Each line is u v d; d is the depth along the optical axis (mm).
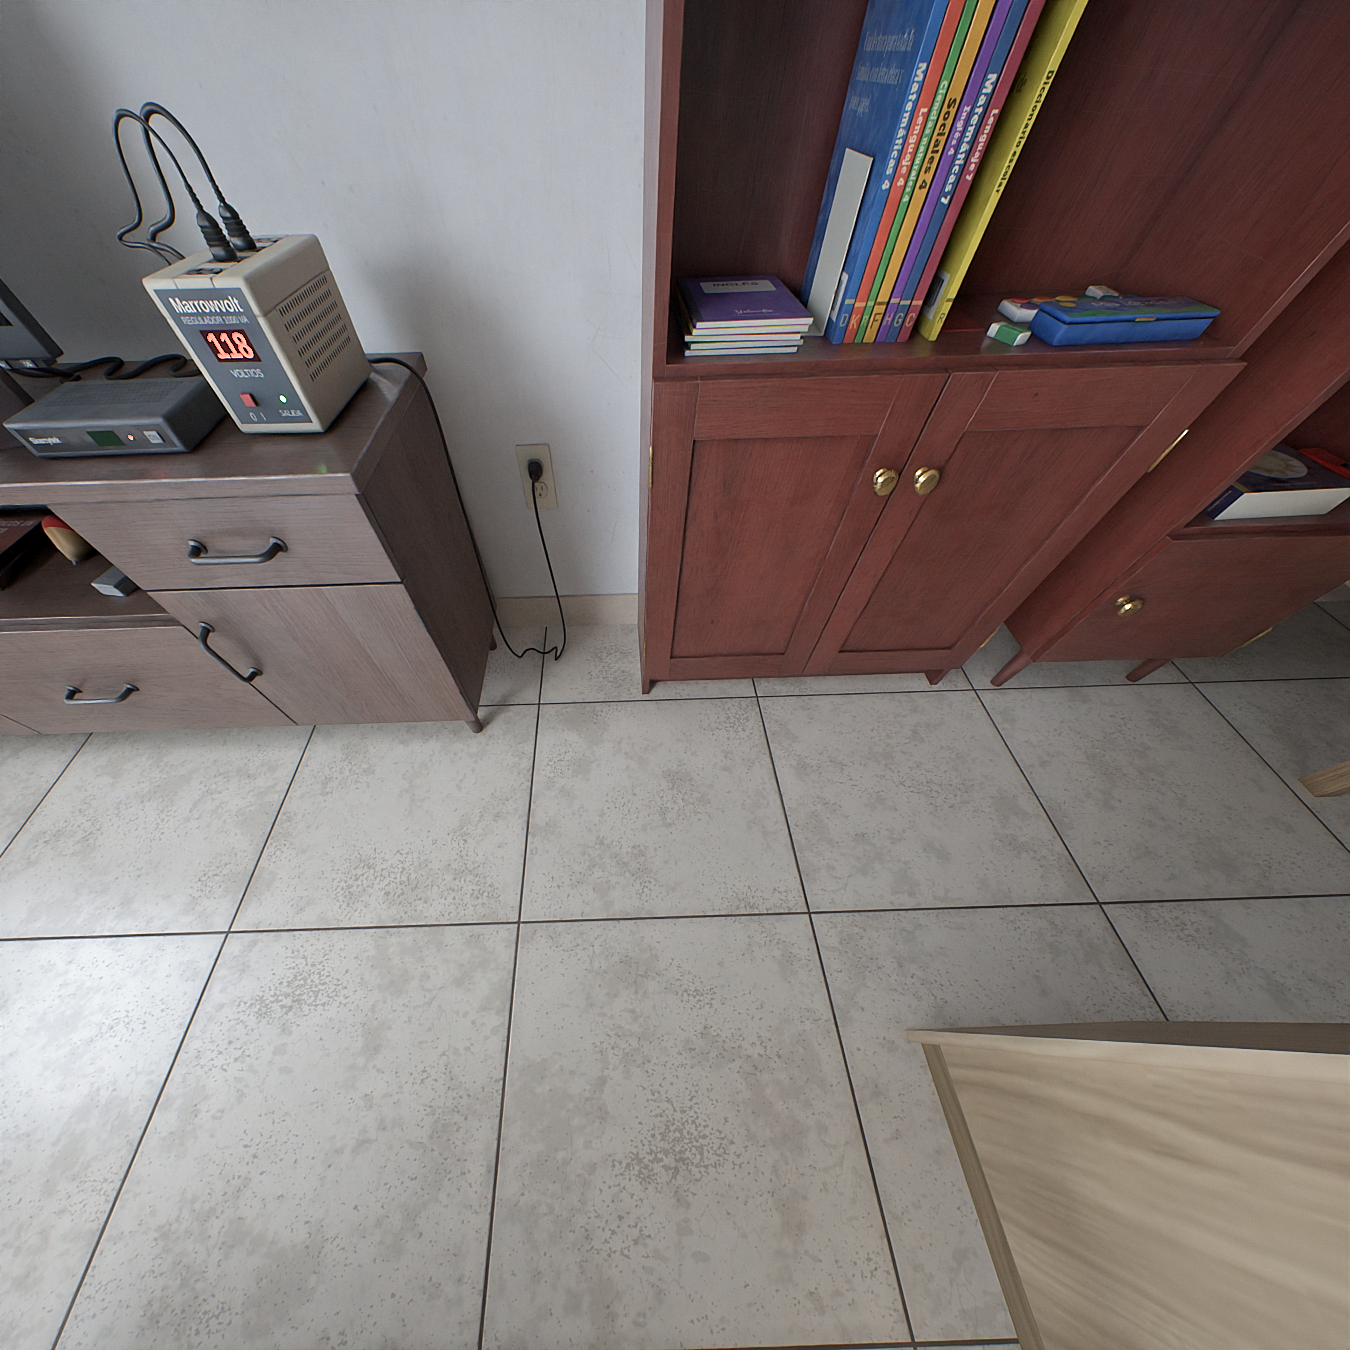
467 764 952
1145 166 548
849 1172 599
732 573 753
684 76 486
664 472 603
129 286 623
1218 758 930
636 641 1141
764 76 488
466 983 728
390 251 601
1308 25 456
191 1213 588
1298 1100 287
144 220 572
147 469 480
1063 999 702
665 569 735
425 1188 597
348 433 518
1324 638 1107
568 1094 648
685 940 757
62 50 472
